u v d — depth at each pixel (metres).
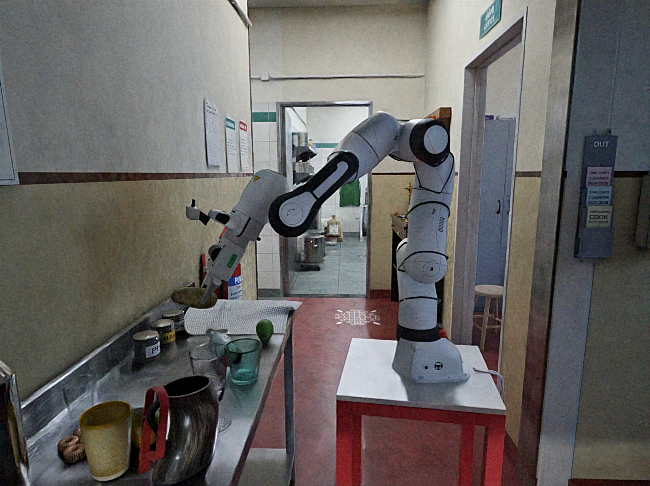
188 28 1.713
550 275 1.601
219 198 2.147
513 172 1.985
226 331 1.372
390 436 2.190
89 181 1.051
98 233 1.091
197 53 1.818
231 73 2.365
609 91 1.474
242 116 2.623
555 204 1.566
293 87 4.262
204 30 1.908
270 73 4.250
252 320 1.480
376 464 1.980
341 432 1.110
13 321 0.811
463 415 1.045
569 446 1.719
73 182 0.989
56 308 0.932
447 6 3.293
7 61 0.795
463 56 2.843
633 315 1.615
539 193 1.728
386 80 4.211
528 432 1.787
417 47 4.144
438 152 1.021
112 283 1.158
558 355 1.652
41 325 0.886
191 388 0.780
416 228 1.119
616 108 1.486
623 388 1.669
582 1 1.427
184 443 0.718
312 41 4.177
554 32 1.578
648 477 1.732
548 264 1.617
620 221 1.555
